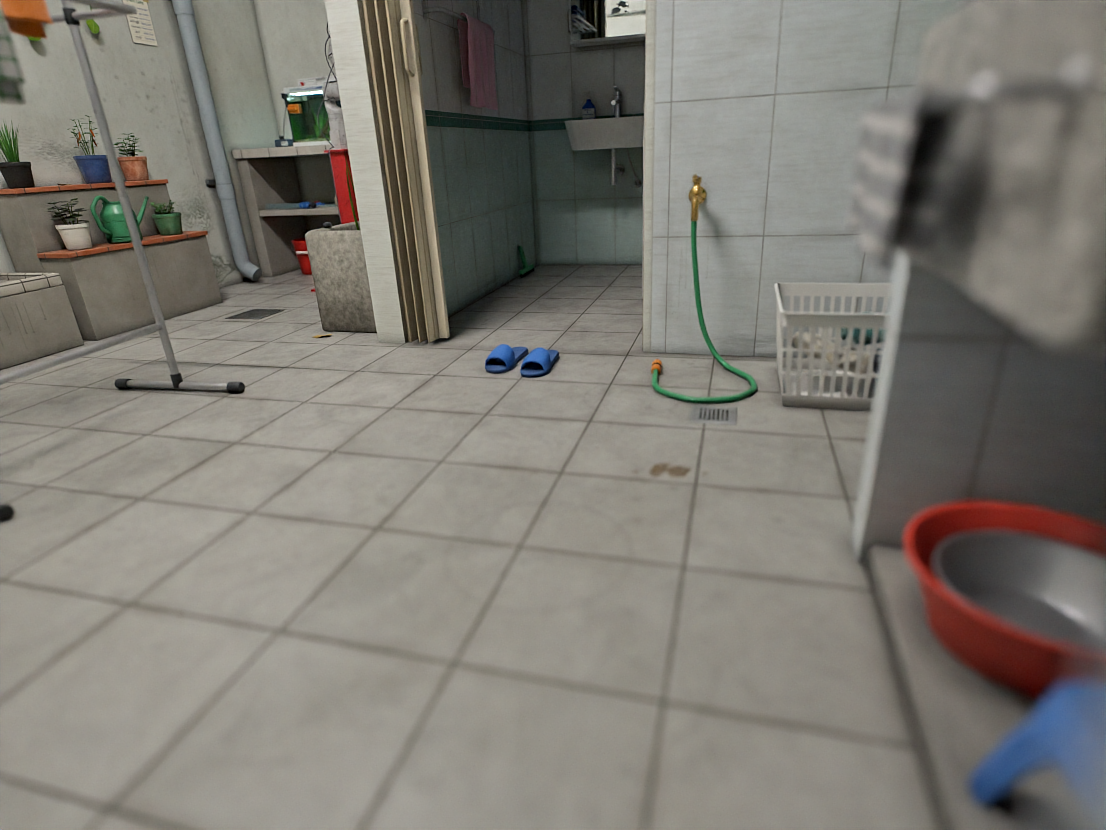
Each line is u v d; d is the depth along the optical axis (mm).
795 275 2023
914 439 981
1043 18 489
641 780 731
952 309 897
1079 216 419
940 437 969
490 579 1091
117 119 3187
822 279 2006
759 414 1698
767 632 942
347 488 1420
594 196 3885
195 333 2836
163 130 3443
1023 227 499
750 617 974
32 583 1142
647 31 1882
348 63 2158
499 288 3470
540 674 887
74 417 1919
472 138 3046
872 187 700
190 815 717
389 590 1076
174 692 887
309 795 733
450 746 785
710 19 1821
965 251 623
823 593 1017
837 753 751
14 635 1014
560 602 1027
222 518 1323
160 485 1476
